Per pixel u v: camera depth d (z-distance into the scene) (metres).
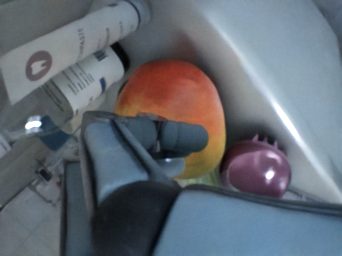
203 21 0.209
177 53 0.251
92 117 0.067
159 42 0.253
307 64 0.343
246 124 0.264
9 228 1.439
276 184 0.235
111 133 0.059
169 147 0.096
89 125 0.066
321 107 0.312
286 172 0.226
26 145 0.601
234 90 0.243
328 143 0.283
